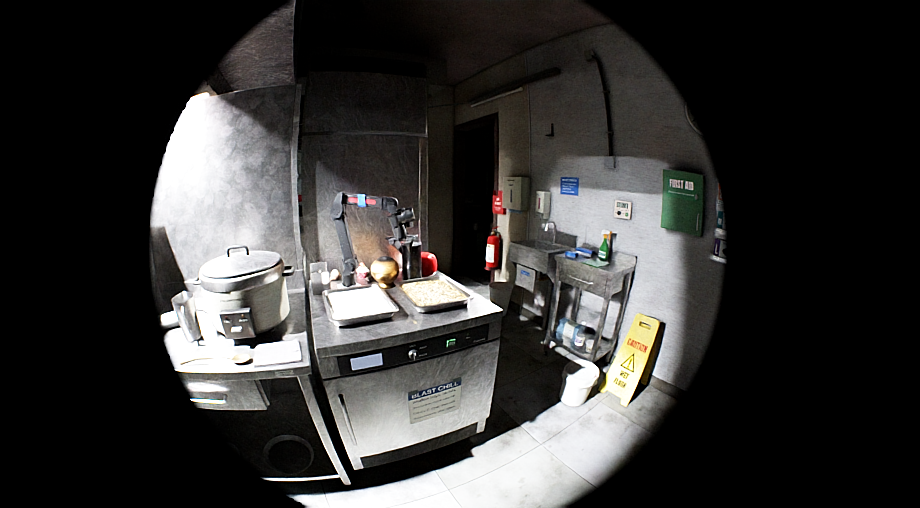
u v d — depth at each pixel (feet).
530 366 6.688
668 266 4.731
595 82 5.687
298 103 3.894
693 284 4.071
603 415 4.465
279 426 3.687
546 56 6.941
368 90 4.535
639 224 5.416
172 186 3.052
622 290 5.988
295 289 4.463
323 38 6.438
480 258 16.936
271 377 2.298
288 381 4.743
